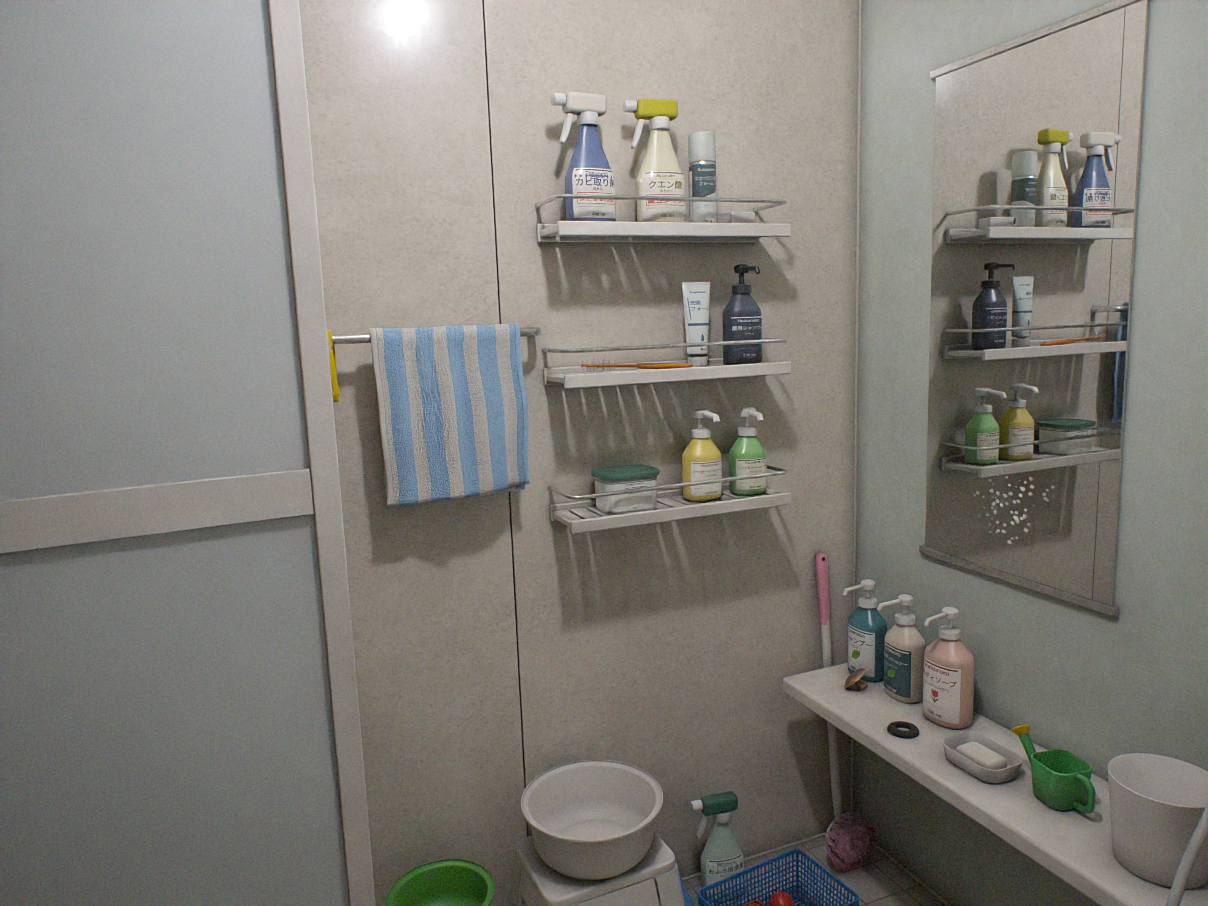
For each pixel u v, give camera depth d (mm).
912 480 1701
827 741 1932
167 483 999
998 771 1337
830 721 1633
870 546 1840
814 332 1775
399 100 1395
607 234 1439
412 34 1390
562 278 1544
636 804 1604
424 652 1533
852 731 1571
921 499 1683
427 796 1571
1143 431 1245
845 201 1763
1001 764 1370
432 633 1534
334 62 1350
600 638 1670
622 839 1424
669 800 1783
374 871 1549
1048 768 1325
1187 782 1163
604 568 1653
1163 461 1222
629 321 1607
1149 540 1252
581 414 1593
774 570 1813
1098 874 1128
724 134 1634
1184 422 1189
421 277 1446
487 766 1610
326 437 1071
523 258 1511
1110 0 1232
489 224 1480
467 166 1452
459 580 1541
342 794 1136
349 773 1137
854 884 1788
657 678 1733
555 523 1601
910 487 1709
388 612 1498
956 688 1513
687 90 1593
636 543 1674
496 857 1643
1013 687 1512
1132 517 1274
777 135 1680
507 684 1605
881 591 1820
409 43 1390
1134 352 1247
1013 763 1385
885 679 1678
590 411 1599
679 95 1588
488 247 1484
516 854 1558
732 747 1830
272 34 988
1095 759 1370
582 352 1452
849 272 1790
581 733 1681
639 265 1600
